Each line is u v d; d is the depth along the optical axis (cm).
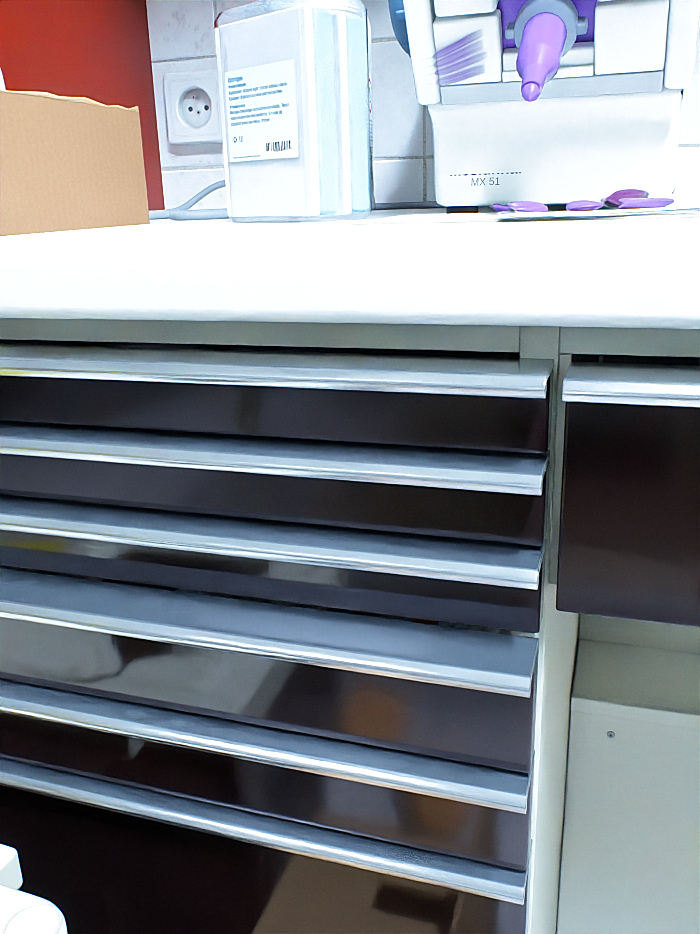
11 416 47.4
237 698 46.3
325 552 41.2
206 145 89.0
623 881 86.5
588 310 33.9
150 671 47.7
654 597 38.7
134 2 84.2
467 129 53.3
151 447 42.9
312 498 42.8
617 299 33.4
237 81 52.2
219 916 54.4
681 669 85.2
